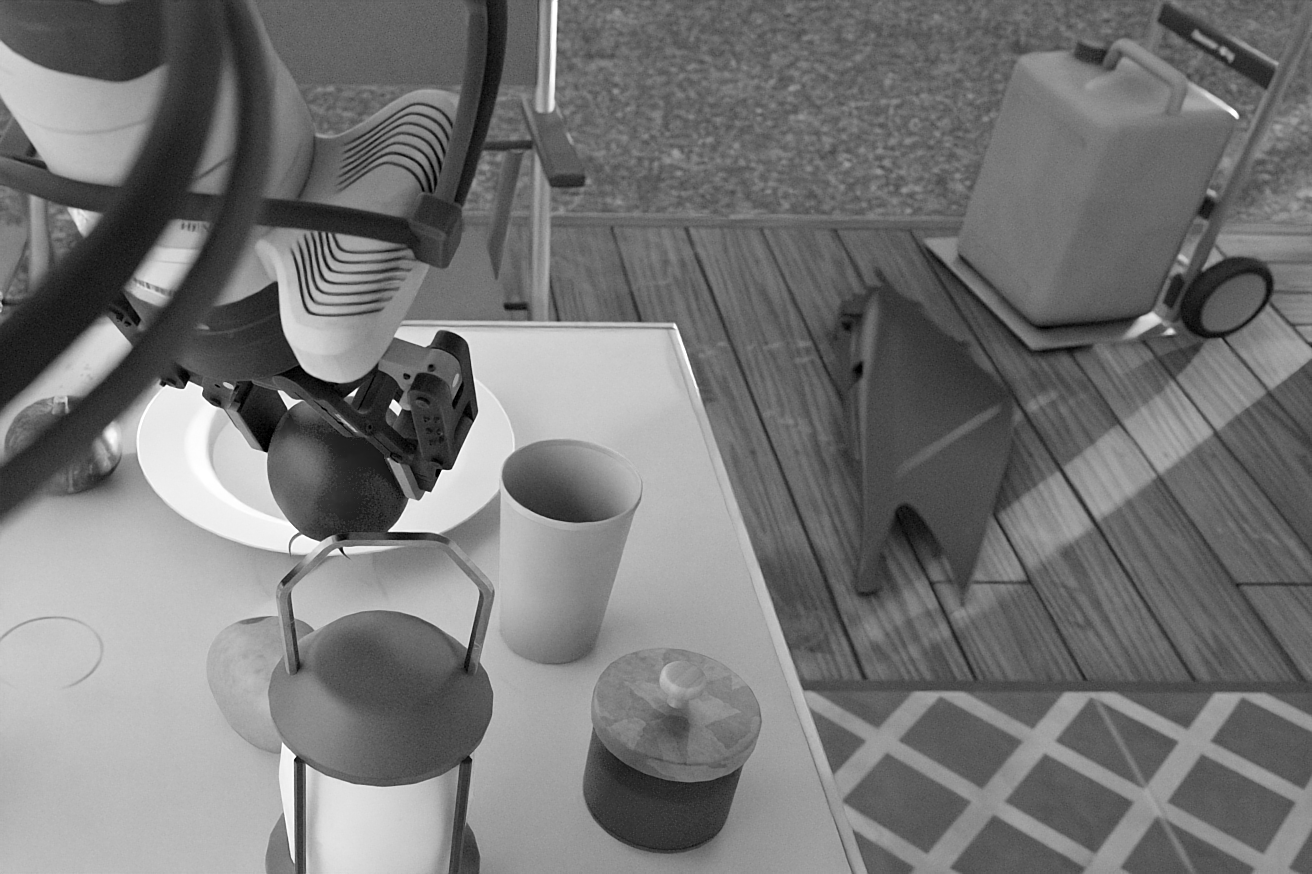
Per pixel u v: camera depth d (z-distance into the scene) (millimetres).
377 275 394
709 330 2479
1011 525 2101
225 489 937
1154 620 1956
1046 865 1634
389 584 880
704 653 843
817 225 2777
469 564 550
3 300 1628
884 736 1774
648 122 3106
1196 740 1785
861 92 3256
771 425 2271
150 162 155
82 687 808
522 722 798
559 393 1041
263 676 741
